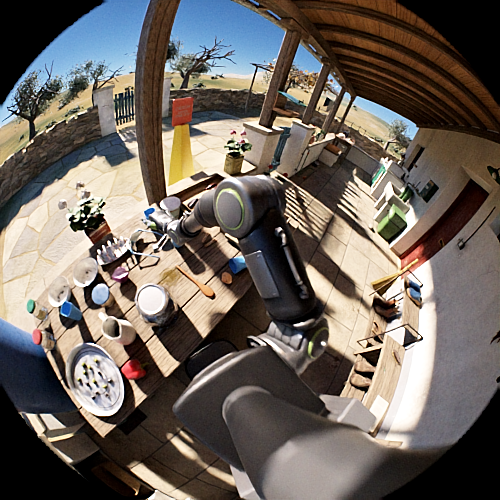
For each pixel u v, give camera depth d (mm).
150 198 1034
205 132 3838
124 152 2678
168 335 566
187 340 575
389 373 856
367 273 2080
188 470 448
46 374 214
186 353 543
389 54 610
